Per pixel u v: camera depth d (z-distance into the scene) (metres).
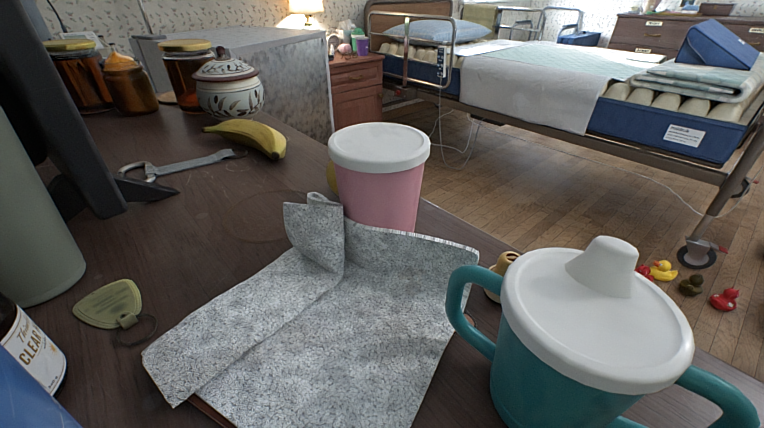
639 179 2.095
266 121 0.605
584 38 3.077
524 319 0.143
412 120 2.983
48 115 0.239
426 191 1.969
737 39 1.505
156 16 1.658
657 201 1.884
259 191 0.403
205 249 0.315
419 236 0.255
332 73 1.986
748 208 1.827
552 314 0.147
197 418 0.193
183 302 0.263
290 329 0.234
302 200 0.386
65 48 0.570
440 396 0.204
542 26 2.344
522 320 0.143
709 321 1.216
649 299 0.154
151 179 0.414
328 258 0.264
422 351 0.218
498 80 1.748
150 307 0.259
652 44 2.692
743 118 1.225
